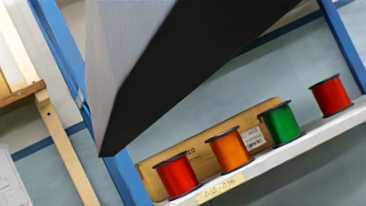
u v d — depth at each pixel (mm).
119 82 63
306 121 2553
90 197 2372
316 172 2542
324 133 2082
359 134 2574
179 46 58
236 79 2533
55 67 2454
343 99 2354
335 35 2552
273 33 2565
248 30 57
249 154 2293
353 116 2098
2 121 2415
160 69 61
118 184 2393
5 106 2201
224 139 2110
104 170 2445
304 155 2541
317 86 2357
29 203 2402
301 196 2527
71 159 2375
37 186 2412
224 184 2030
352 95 2584
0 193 2393
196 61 61
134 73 61
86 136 2447
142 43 58
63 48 2003
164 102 67
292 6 54
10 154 2409
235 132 2126
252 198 2504
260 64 2549
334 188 2545
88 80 82
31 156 2418
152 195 2286
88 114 2164
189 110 2502
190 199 2014
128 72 61
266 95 2542
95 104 78
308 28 2584
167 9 53
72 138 2441
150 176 2243
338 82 2362
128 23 61
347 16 2607
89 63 80
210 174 2269
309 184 2535
